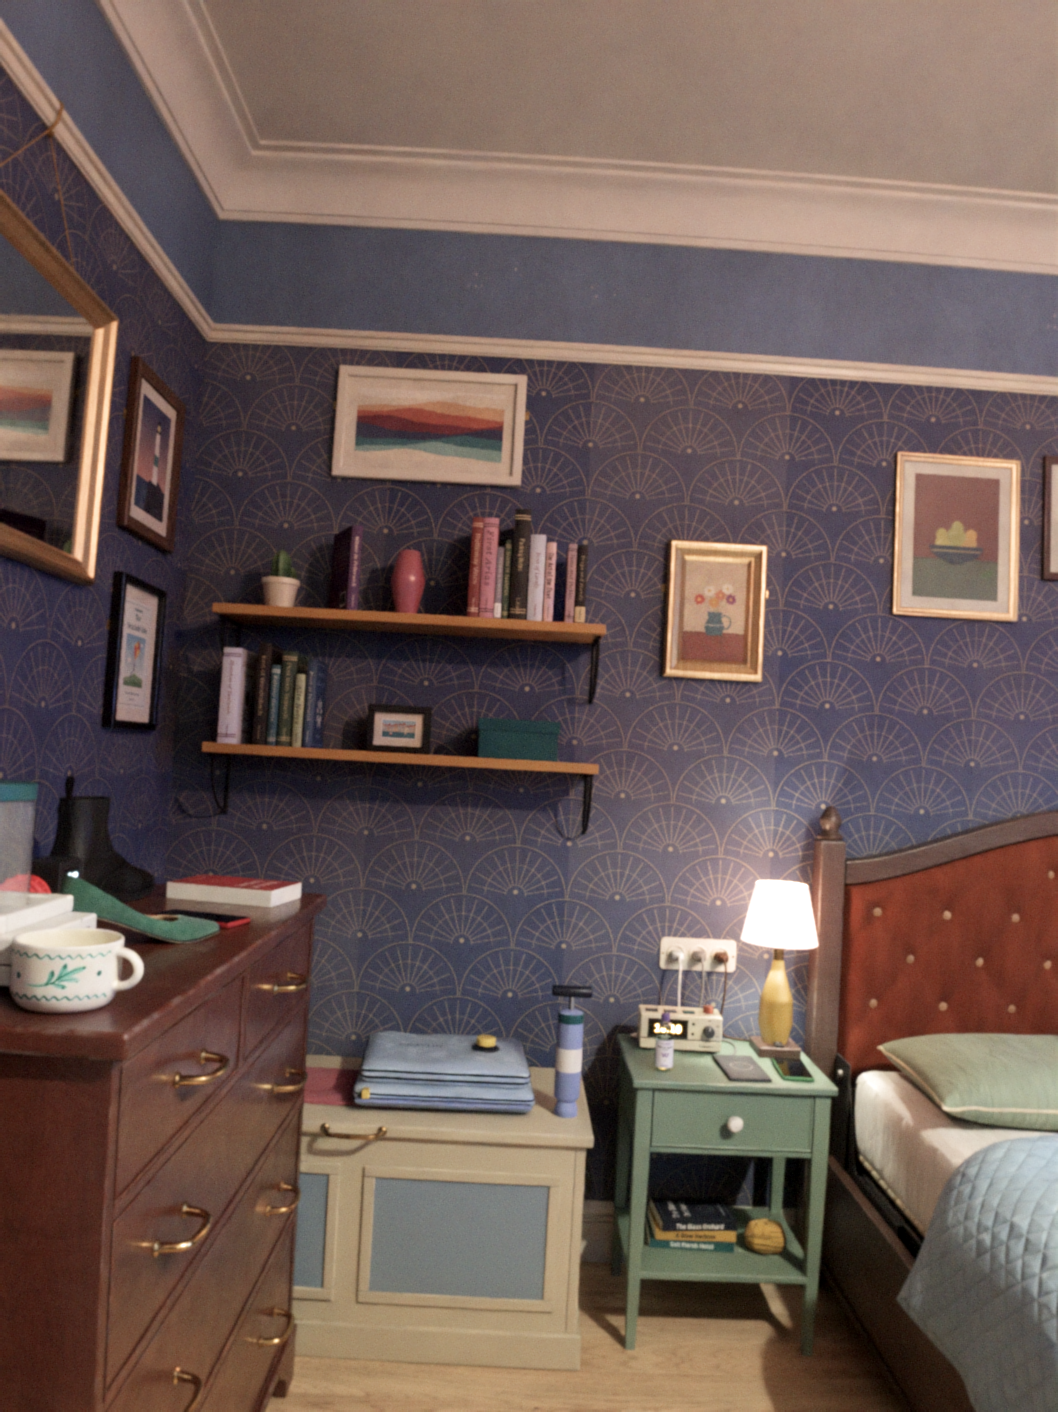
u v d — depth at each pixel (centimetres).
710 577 258.6
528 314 263.0
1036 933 245.2
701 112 230.4
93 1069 98.5
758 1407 192.1
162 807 249.6
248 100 234.4
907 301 264.8
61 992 101.1
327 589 258.1
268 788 255.1
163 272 224.7
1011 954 244.4
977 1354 142.4
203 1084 129.7
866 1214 209.8
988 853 248.0
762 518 260.8
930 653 259.5
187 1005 115.0
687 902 255.0
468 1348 201.4
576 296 263.5
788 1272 213.3
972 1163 165.7
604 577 259.3
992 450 262.8
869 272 265.1
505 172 254.3
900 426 262.7
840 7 194.4
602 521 260.1
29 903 126.5
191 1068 124.4
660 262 264.4
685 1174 251.2
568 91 225.8
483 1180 203.8
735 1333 218.5
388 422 259.6
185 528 254.7
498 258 263.8
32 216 167.4
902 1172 202.9
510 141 246.1
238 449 259.8
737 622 258.1
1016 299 265.3
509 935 253.9
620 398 262.0
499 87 225.7
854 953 245.1
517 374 262.0
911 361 263.9
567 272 263.8
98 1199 97.7
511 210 261.6
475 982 253.1
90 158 182.9
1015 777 258.0
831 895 245.3
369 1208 203.2
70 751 196.0
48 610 183.4
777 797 256.8
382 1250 203.2
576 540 259.8
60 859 154.9
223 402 260.4
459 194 260.0
